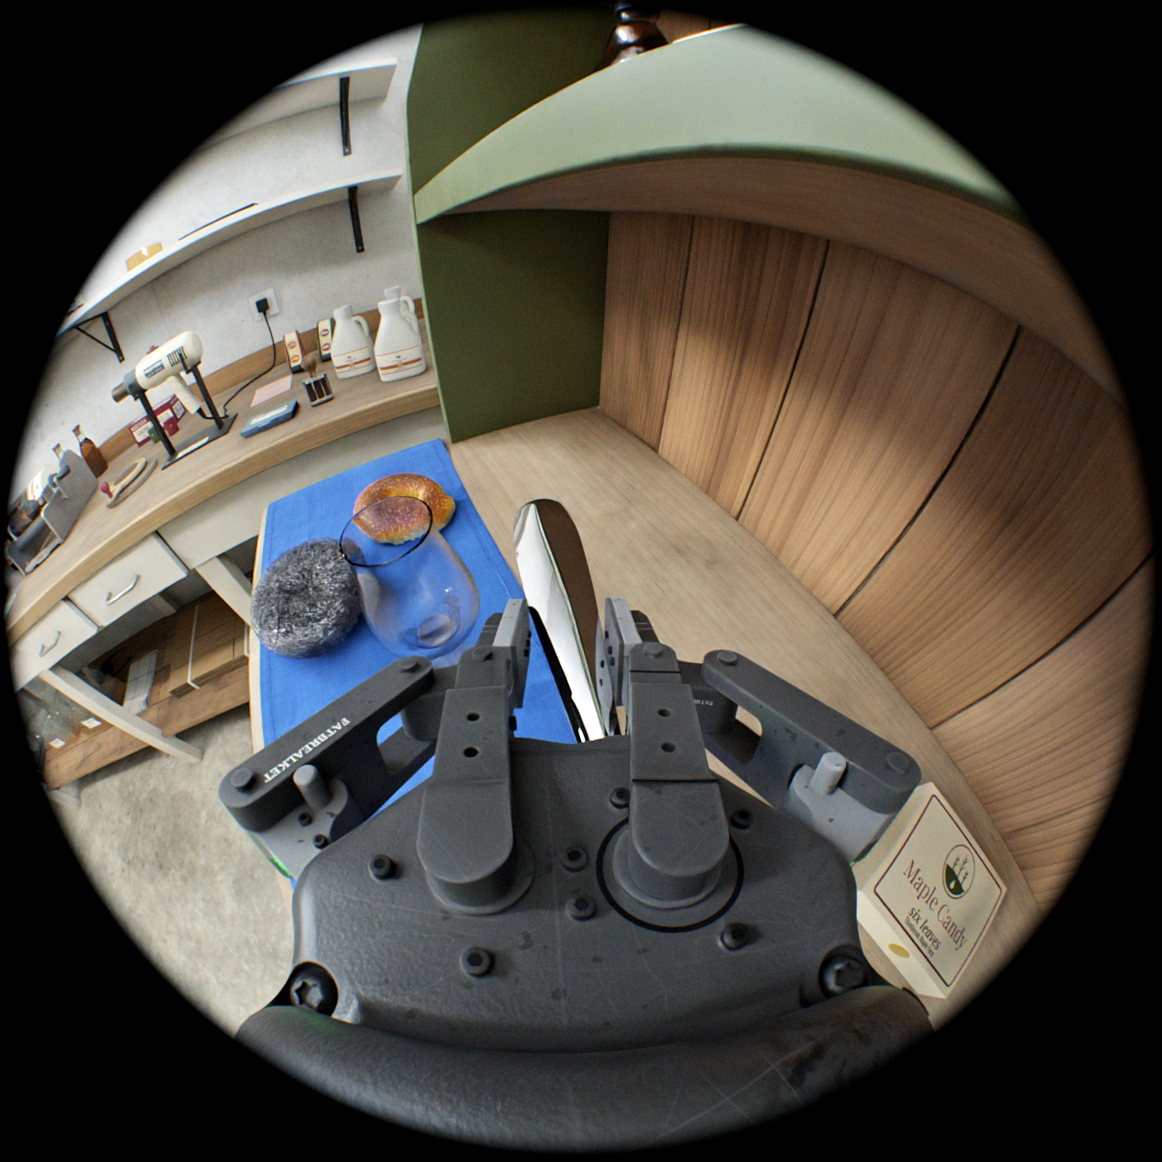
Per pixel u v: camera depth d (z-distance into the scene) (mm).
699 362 320
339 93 284
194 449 496
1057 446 90
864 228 83
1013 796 139
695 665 97
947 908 107
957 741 194
